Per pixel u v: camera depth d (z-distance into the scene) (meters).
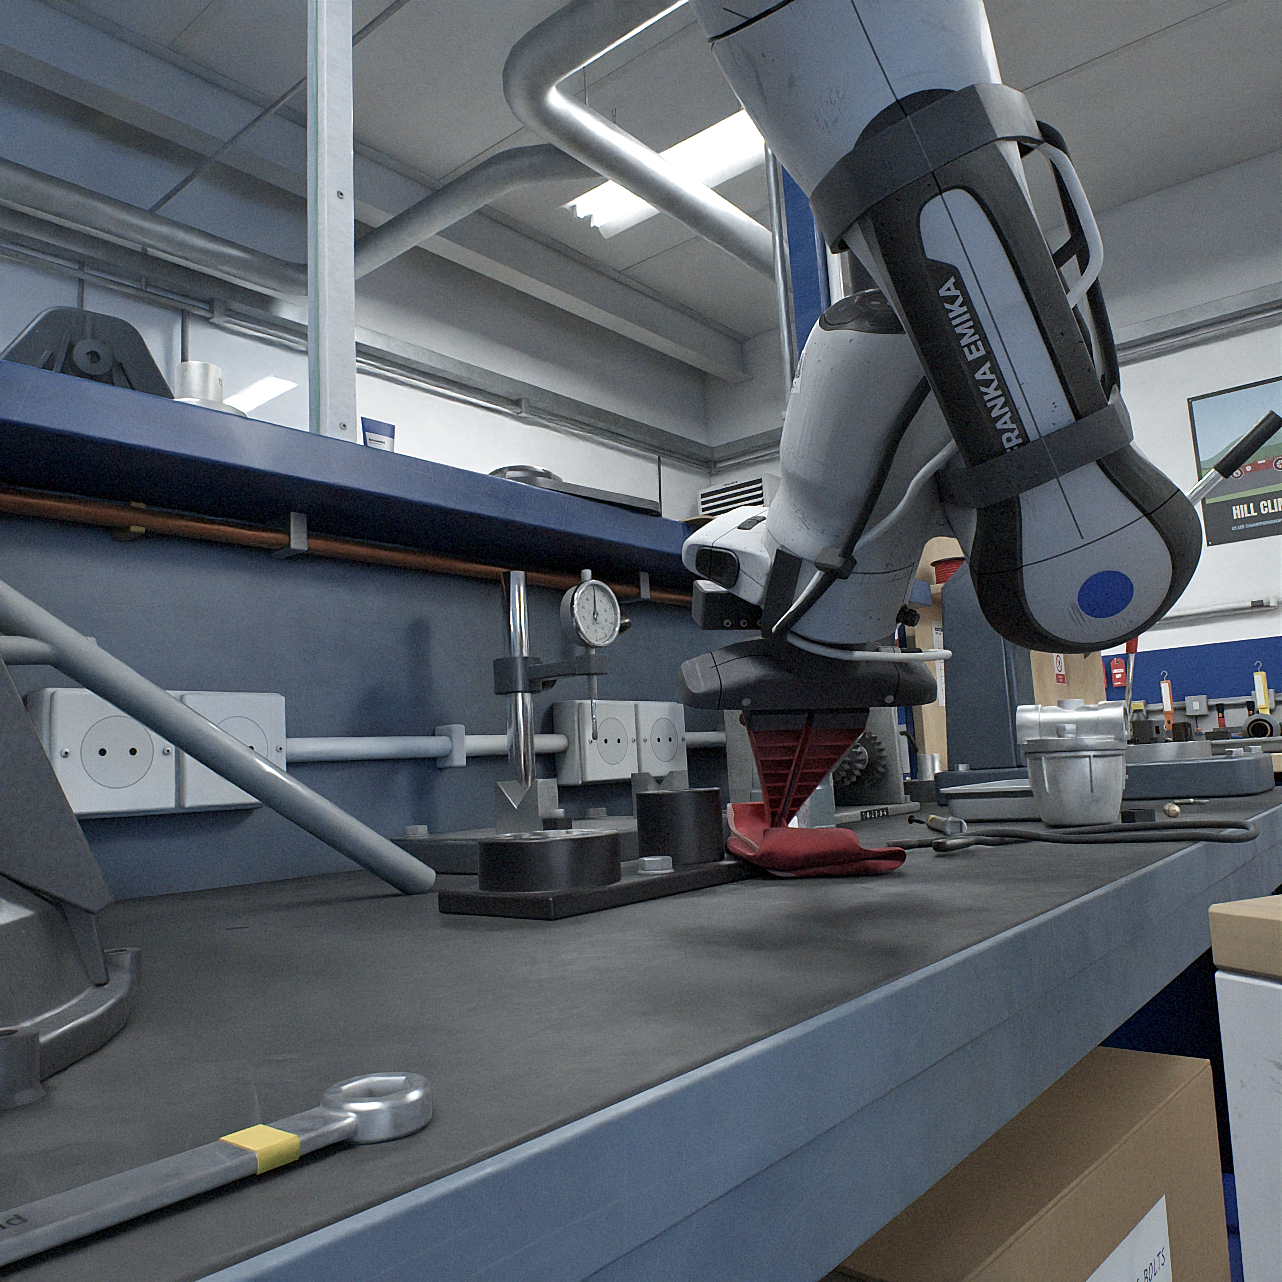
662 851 0.647
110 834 0.736
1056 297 0.397
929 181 0.383
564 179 3.274
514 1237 0.194
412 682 0.965
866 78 0.389
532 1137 0.209
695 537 0.603
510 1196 0.195
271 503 0.816
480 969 0.394
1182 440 4.668
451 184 3.391
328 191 0.957
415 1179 0.188
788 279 3.984
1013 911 0.454
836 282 1.806
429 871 0.676
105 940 0.525
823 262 1.815
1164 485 0.430
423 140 4.109
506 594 0.949
